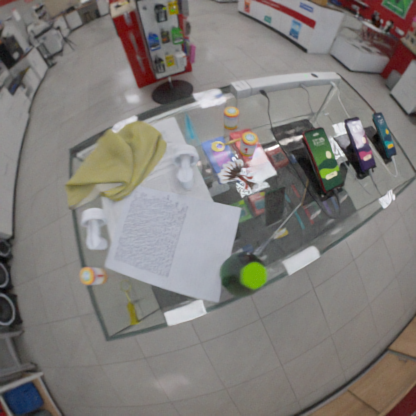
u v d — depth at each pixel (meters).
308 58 2.193
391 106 1.921
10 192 1.433
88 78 2.175
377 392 0.564
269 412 0.889
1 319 0.844
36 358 0.981
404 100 1.753
